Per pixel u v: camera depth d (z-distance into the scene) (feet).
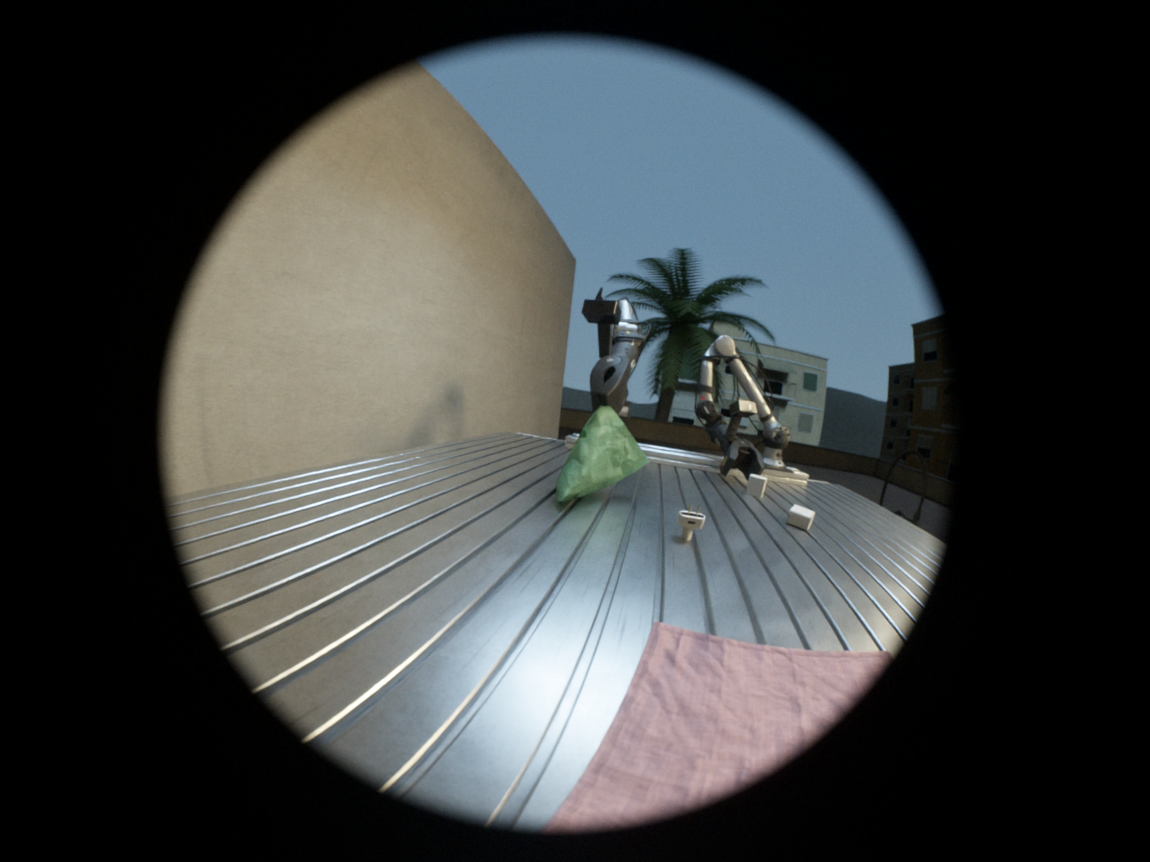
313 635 0.327
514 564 0.845
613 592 0.778
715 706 0.297
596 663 0.460
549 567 0.842
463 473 1.713
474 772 0.174
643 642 0.522
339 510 0.910
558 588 0.784
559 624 0.584
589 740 0.263
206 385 1.040
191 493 0.448
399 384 3.773
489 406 6.382
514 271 6.210
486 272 5.192
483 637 0.505
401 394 3.848
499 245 5.339
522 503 1.363
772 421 2.229
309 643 0.300
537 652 0.484
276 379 1.885
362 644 0.373
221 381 1.214
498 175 4.413
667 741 0.241
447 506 1.195
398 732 0.207
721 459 2.486
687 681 0.382
